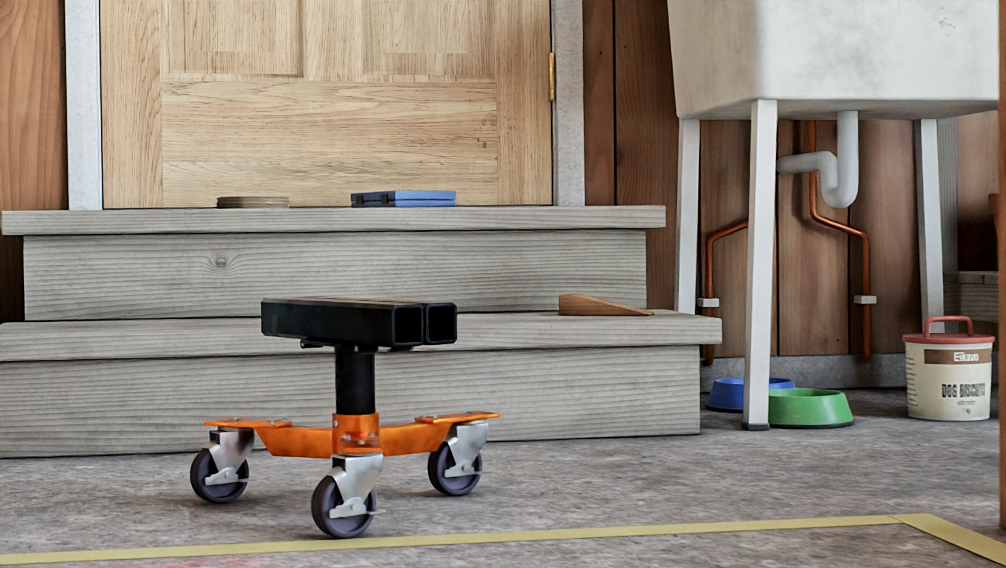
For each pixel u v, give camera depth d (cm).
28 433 225.3
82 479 205.3
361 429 178.5
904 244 311.3
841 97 247.2
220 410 229.9
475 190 296.4
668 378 241.6
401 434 183.2
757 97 245.9
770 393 261.1
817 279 308.3
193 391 229.2
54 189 283.0
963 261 313.6
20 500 189.4
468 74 296.9
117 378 227.3
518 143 297.6
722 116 282.0
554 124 298.5
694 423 242.4
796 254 307.5
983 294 290.4
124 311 257.4
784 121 306.4
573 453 224.2
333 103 291.4
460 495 189.4
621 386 240.3
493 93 296.6
